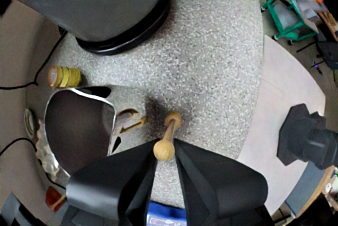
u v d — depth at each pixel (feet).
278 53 0.675
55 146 0.272
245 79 0.494
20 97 0.609
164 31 0.493
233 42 0.467
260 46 0.447
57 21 0.201
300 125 0.634
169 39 0.499
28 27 0.353
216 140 0.559
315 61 2.279
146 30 0.434
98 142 0.489
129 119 0.311
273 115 0.783
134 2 0.285
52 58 0.574
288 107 0.747
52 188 0.833
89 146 0.424
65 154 0.299
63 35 0.507
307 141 0.503
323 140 0.351
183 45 0.498
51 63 0.582
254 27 0.427
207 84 0.520
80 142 0.392
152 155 0.229
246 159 0.873
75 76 0.489
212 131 0.554
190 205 0.175
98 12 0.246
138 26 0.421
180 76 0.526
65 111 0.322
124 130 0.283
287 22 1.599
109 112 0.586
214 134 0.555
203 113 0.544
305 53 2.402
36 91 0.644
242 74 0.491
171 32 0.491
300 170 0.821
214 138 0.559
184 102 0.544
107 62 0.545
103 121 0.589
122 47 0.474
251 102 0.509
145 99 0.471
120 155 0.175
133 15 0.342
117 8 0.270
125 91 0.363
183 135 0.571
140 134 0.372
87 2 0.183
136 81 0.549
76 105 0.373
